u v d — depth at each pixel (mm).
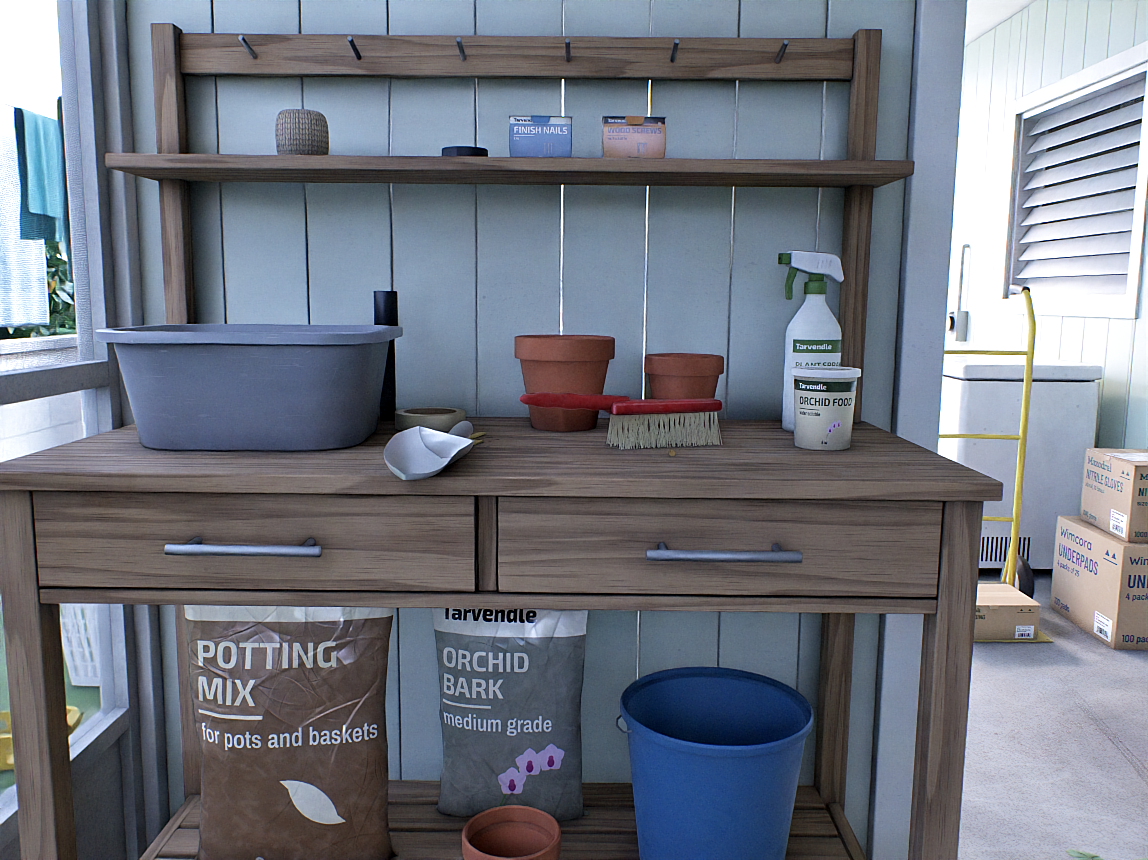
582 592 1080
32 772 1116
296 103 1502
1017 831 1982
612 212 1522
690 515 1066
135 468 1071
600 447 1252
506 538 1071
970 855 1895
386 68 1458
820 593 1077
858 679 1631
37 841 1129
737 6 1476
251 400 1174
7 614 1089
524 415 1570
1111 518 3108
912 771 1629
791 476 1062
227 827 1334
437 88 1497
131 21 1486
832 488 1043
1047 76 4375
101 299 1479
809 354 1380
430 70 1458
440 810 1505
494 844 1300
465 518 1068
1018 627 3075
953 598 1077
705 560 1029
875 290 1537
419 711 1646
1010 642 3074
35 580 1083
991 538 3754
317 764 1316
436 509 1067
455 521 1069
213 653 1307
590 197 1519
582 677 1464
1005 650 3004
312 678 1309
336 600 1085
